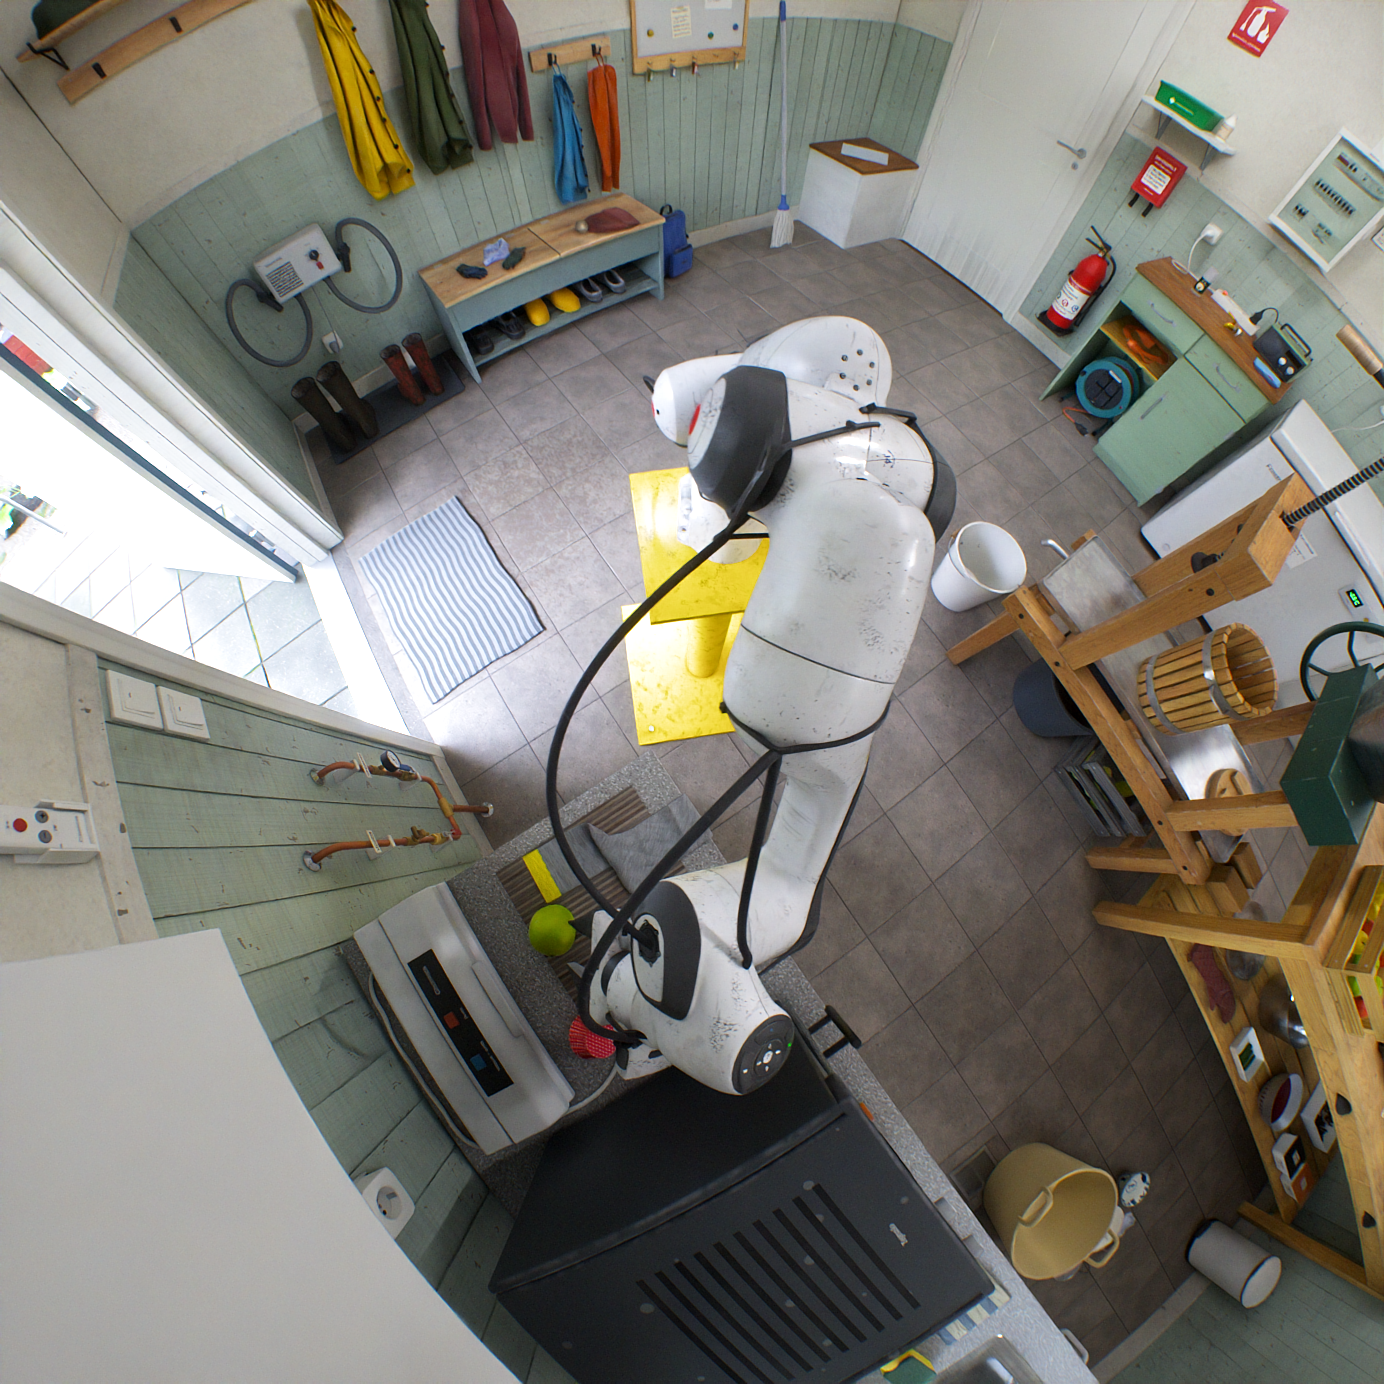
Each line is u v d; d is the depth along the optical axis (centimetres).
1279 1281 66.8
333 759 100.0
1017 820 157.0
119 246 80.8
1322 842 66.6
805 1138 35.9
